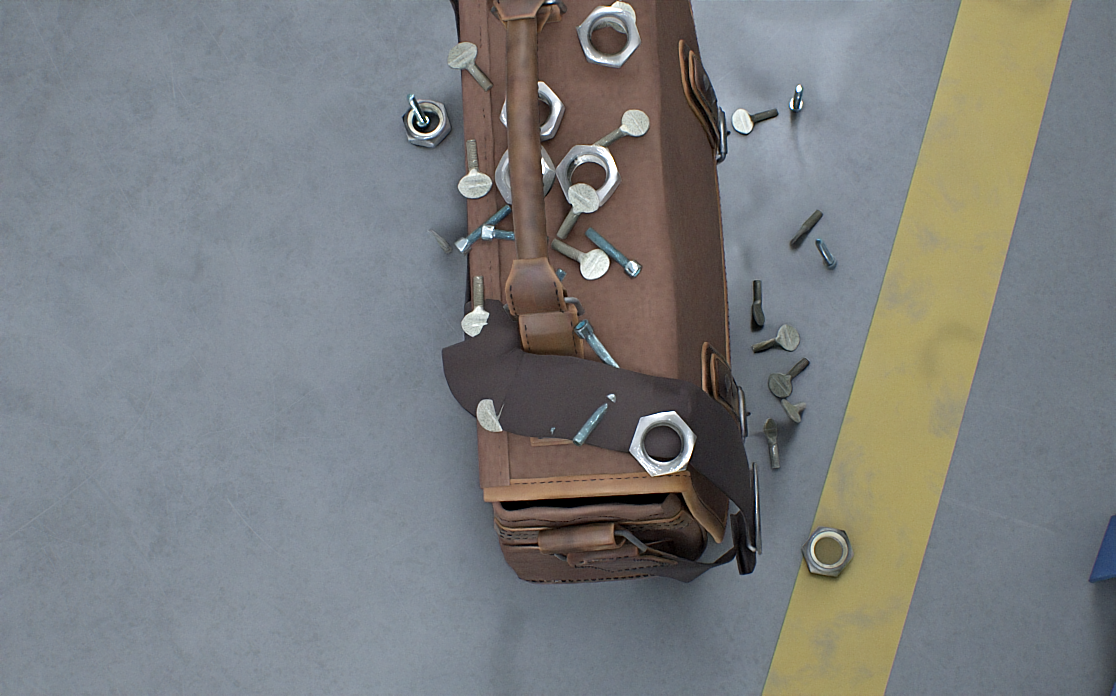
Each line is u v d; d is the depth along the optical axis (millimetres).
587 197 1104
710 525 1169
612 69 1137
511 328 1108
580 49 1143
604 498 1390
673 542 1218
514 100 1055
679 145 1189
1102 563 1354
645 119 1124
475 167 1133
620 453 1092
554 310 1053
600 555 1144
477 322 1113
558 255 1117
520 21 1077
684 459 1077
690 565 1216
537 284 1042
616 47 1141
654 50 1142
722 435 1142
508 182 1121
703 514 1149
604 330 1104
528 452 1097
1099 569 1355
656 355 1099
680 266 1142
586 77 1139
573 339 1092
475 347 1104
